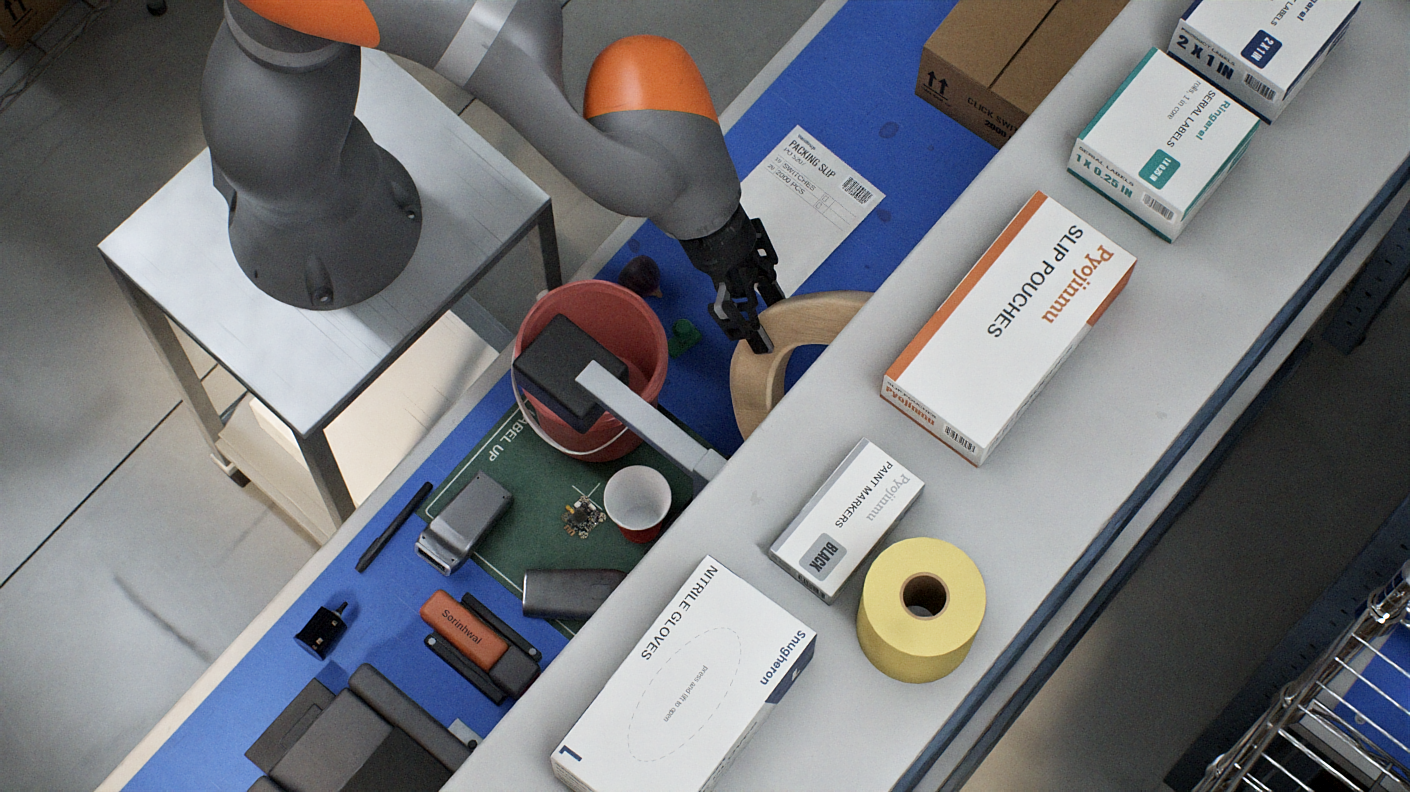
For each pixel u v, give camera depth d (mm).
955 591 2258
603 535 3031
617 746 2226
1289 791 3233
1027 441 2419
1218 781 2450
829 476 2405
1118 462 2413
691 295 3144
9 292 4078
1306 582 3935
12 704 3845
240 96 2723
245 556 3930
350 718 2801
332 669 2974
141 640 3882
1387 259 3177
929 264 2482
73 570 3919
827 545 2347
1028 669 2985
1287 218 2503
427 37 2400
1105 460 2413
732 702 2241
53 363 4037
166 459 3983
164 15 4255
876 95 3243
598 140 2410
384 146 3184
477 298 4085
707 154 2471
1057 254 2422
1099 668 3884
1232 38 2487
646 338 2986
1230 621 3912
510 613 3000
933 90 3201
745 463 2408
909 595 2322
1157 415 2430
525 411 2992
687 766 2220
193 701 2961
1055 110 2541
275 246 3017
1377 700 2948
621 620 2353
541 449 3068
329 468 3201
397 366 3700
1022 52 3120
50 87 4206
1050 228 2431
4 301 4073
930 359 2383
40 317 4064
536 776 2302
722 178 2509
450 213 3153
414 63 4230
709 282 3150
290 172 2764
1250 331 2461
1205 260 2486
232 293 3112
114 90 4205
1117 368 2446
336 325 3099
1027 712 3859
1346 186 2516
